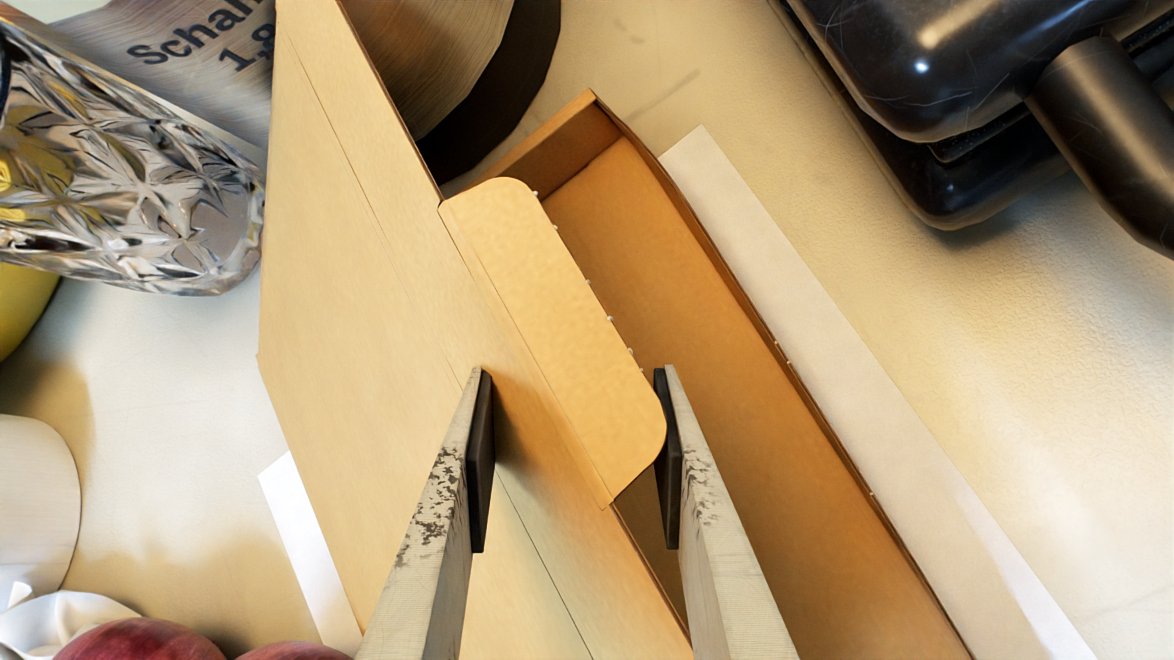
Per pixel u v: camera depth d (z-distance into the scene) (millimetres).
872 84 211
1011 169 256
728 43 342
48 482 419
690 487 143
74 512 426
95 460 432
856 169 313
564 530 169
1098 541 263
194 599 392
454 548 137
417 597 117
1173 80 246
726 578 120
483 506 160
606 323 164
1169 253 196
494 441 183
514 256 173
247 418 400
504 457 182
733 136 334
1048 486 271
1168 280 269
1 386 470
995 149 256
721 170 333
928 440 287
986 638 269
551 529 172
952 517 279
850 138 316
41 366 461
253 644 375
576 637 174
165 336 430
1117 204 197
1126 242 276
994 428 280
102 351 445
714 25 346
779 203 322
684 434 156
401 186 194
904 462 288
